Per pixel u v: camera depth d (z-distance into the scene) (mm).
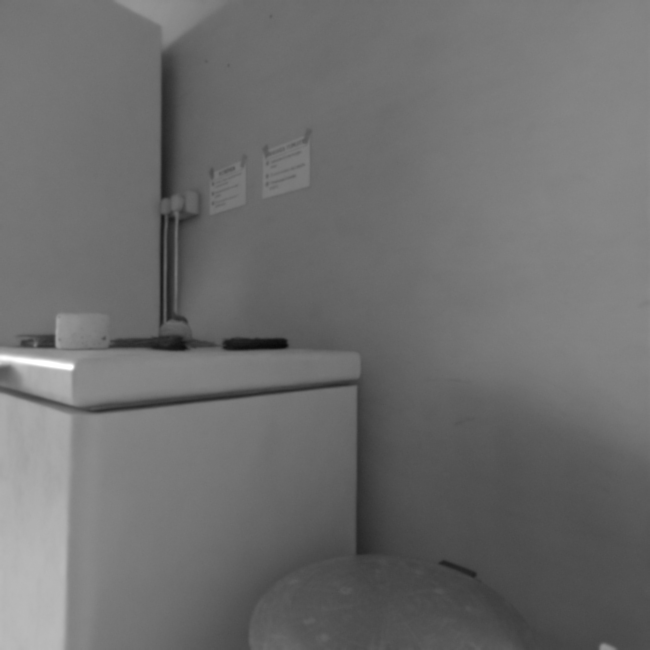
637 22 691
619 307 697
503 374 812
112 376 575
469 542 850
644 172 680
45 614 602
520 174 798
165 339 874
